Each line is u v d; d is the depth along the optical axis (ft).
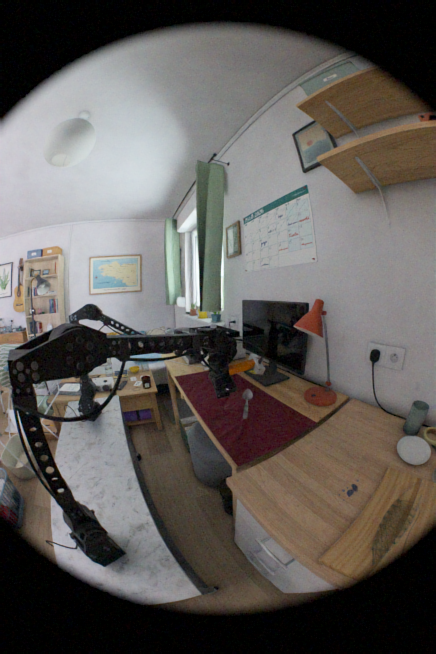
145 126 2.854
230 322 4.804
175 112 2.548
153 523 0.846
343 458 1.090
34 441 0.427
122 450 1.772
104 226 8.629
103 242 8.771
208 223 4.419
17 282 6.230
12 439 1.827
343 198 1.874
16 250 5.843
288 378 2.859
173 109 2.424
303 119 1.837
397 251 1.397
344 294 2.181
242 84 1.680
